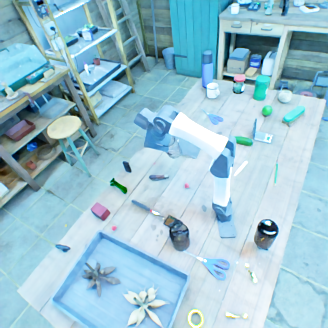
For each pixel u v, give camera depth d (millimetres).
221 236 1008
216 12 2632
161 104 3080
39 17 1934
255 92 1584
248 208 1090
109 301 901
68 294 937
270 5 2310
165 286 912
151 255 952
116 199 1214
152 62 3899
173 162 1334
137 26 3631
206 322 823
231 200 1023
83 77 2849
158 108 3031
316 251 1670
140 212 1146
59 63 2707
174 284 914
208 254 975
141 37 3791
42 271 1013
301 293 1516
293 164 1224
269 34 2416
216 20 2692
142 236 1063
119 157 2531
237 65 2975
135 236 1067
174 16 2917
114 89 3153
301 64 2918
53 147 2514
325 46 2661
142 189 1236
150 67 3794
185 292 893
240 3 2617
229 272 920
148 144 930
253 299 852
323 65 2802
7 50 2000
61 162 2589
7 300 1706
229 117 1531
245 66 3010
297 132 1370
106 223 1129
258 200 1111
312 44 2712
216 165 760
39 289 965
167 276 936
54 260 1039
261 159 1270
